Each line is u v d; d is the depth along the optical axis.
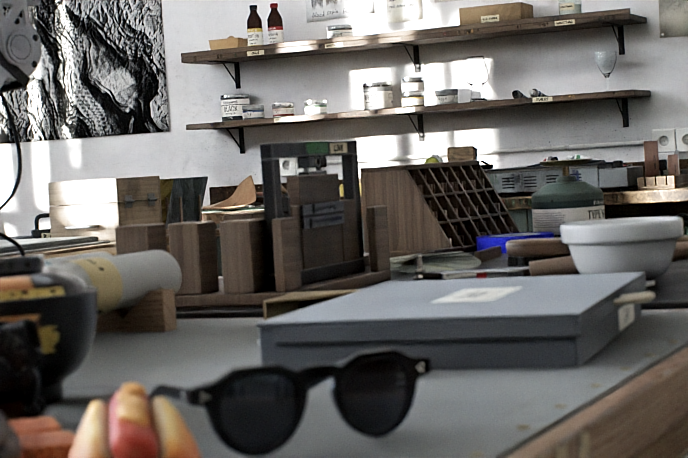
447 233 2.458
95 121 6.840
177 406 1.027
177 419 0.704
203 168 6.645
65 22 6.876
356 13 6.307
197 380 1.149
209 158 6.630
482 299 1.230
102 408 0.732
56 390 1.078
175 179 4.530
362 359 0.853
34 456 0.800
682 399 1.084
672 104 5.812
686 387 1.097
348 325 1.137
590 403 0.946
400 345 1.130
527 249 1.971
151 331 1.528
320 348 1.149
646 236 1.634
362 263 1.974
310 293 1.501
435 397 0.995
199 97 6.631
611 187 5.885
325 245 1.877
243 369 0.820
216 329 1.513
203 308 1.757
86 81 6.850
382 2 6.261
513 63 6.054
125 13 6.750
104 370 1.245
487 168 5.758
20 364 0.961
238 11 6.529
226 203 6.277
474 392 1.005
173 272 1.579
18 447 0.758
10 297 1.037
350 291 1.495
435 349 1.122
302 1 6.406
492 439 0.836
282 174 6.447
